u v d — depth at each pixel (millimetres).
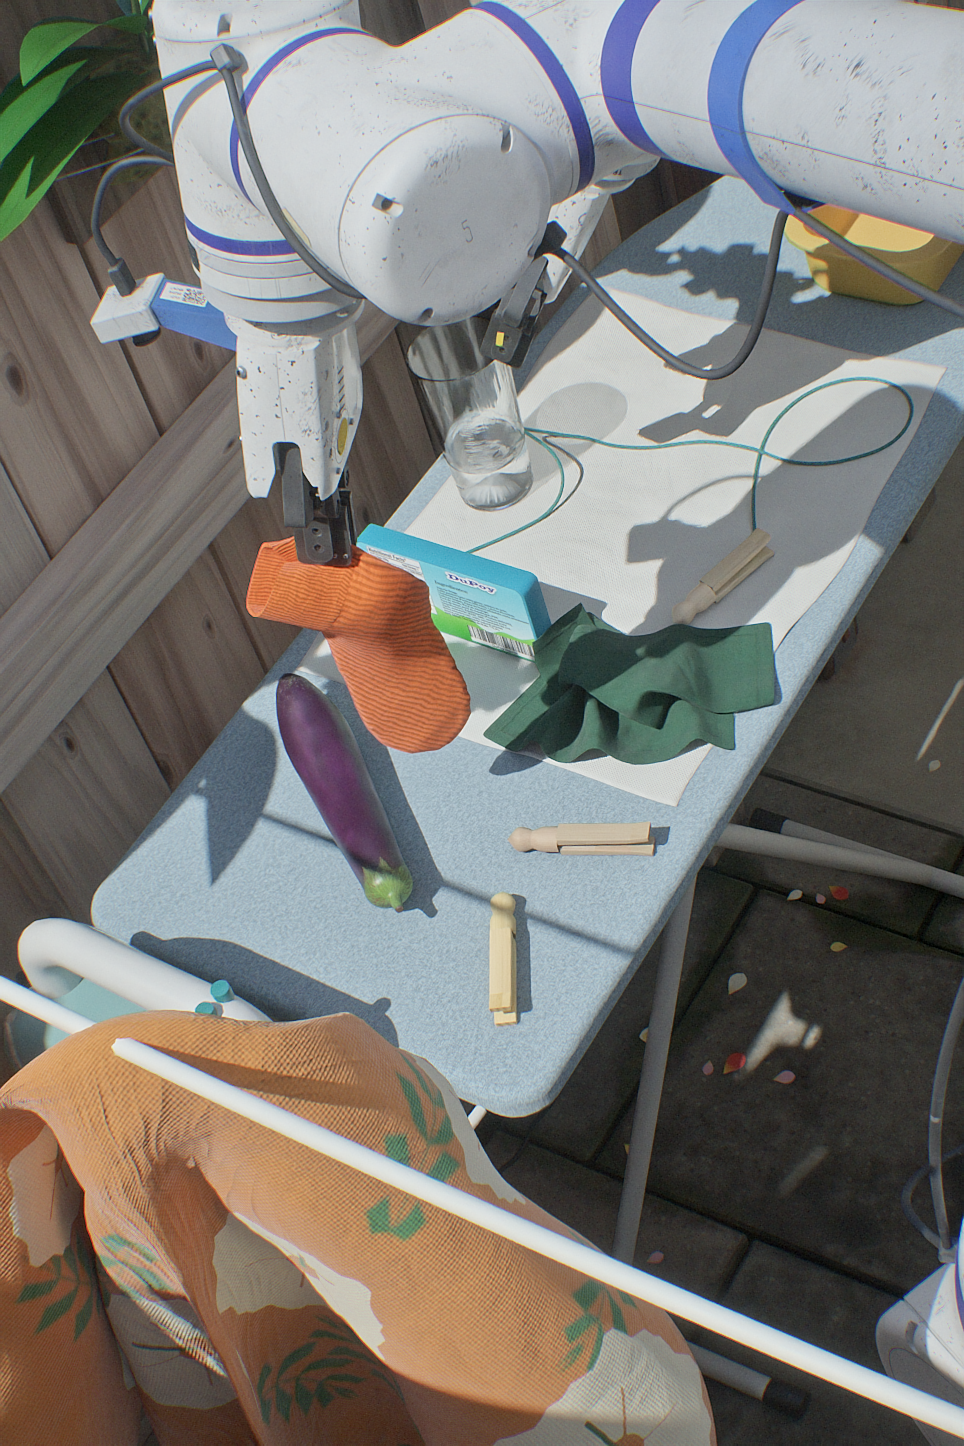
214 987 1229
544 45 922
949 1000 2274
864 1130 2195
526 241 935
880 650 2622
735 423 1636
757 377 1666
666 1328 775
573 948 1348
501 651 1528
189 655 1729
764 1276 2112
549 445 1667
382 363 1844
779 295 1728
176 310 1113
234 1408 817
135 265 1543
